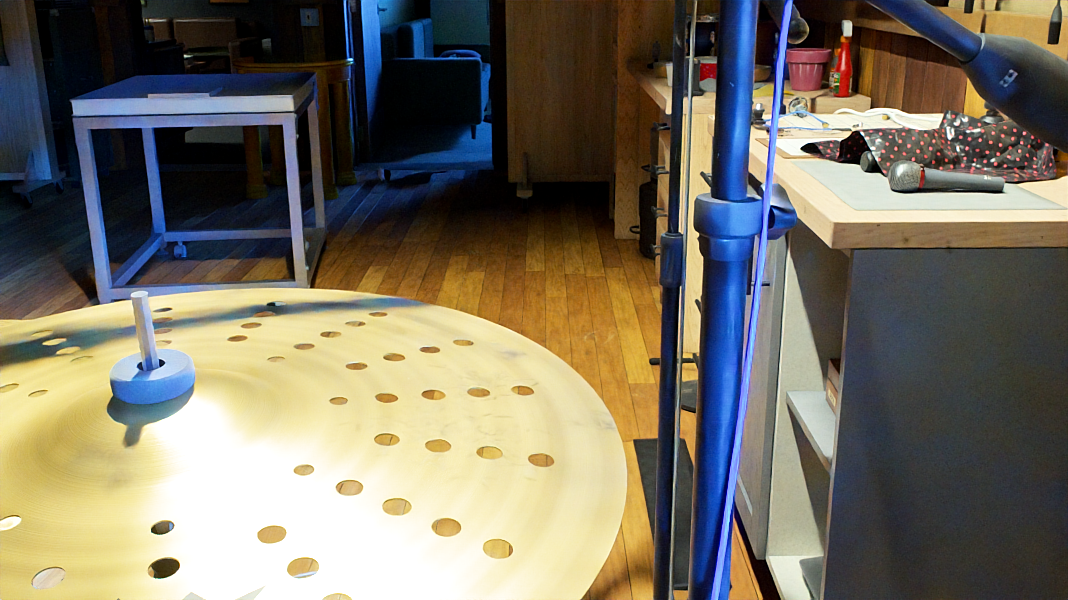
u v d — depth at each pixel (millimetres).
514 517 449
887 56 2968
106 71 6369
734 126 823
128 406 478
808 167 1761
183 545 415
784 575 1886
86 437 466
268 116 3562
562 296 3928
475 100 7594
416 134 7986
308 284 3775
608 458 504
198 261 4453
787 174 1710
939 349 1442
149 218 5259
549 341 3446
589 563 428
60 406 515
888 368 1451
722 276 854
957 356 1444
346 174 6028
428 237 4832
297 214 3675
